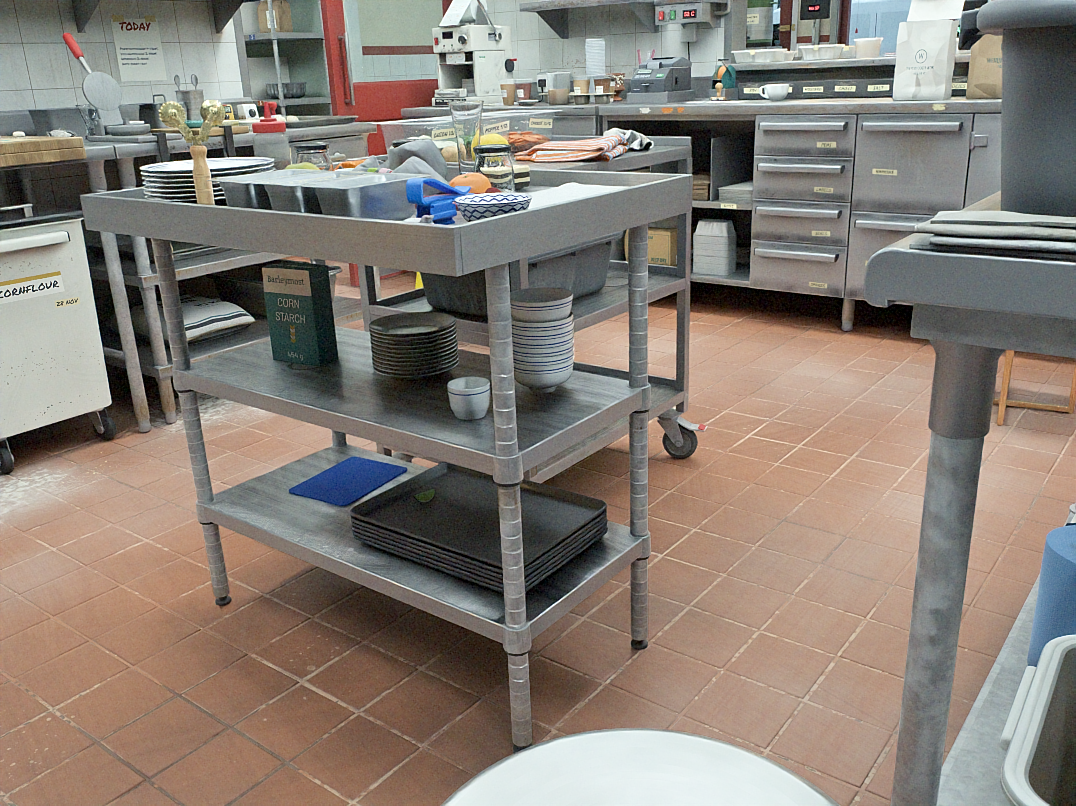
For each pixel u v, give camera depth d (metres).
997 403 2.976
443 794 1.465
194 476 1.924
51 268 2.731
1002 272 0.662
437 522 1.713
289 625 1.938
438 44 4.834
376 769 1.524
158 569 2.186
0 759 1.584
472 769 1.516
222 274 3.807
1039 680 1.052
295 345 1.843
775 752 1.526
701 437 2.825
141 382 3.001
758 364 3.486
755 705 1.639
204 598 2.054
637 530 1.724
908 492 2.413
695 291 4.644
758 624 1.875
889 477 2.505
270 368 1.834
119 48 3.496
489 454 1.378
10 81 3.226
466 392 1.487
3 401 2.696
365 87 4.863
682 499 2.427
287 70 6.290
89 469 2.783
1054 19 0.655
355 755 1.558
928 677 0.843
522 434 1.447
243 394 1.726
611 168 2.145
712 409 3.051
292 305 1.814
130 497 2.576
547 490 1.797
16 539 2.361
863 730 1.566
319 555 1.727
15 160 2.547
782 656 1.770
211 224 1.455
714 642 1.822
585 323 2.172
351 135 3.530
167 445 2.939
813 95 3.941
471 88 4.907
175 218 1.511
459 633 1.888
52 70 3.328
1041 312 0.654
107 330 3.539
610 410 1.556
